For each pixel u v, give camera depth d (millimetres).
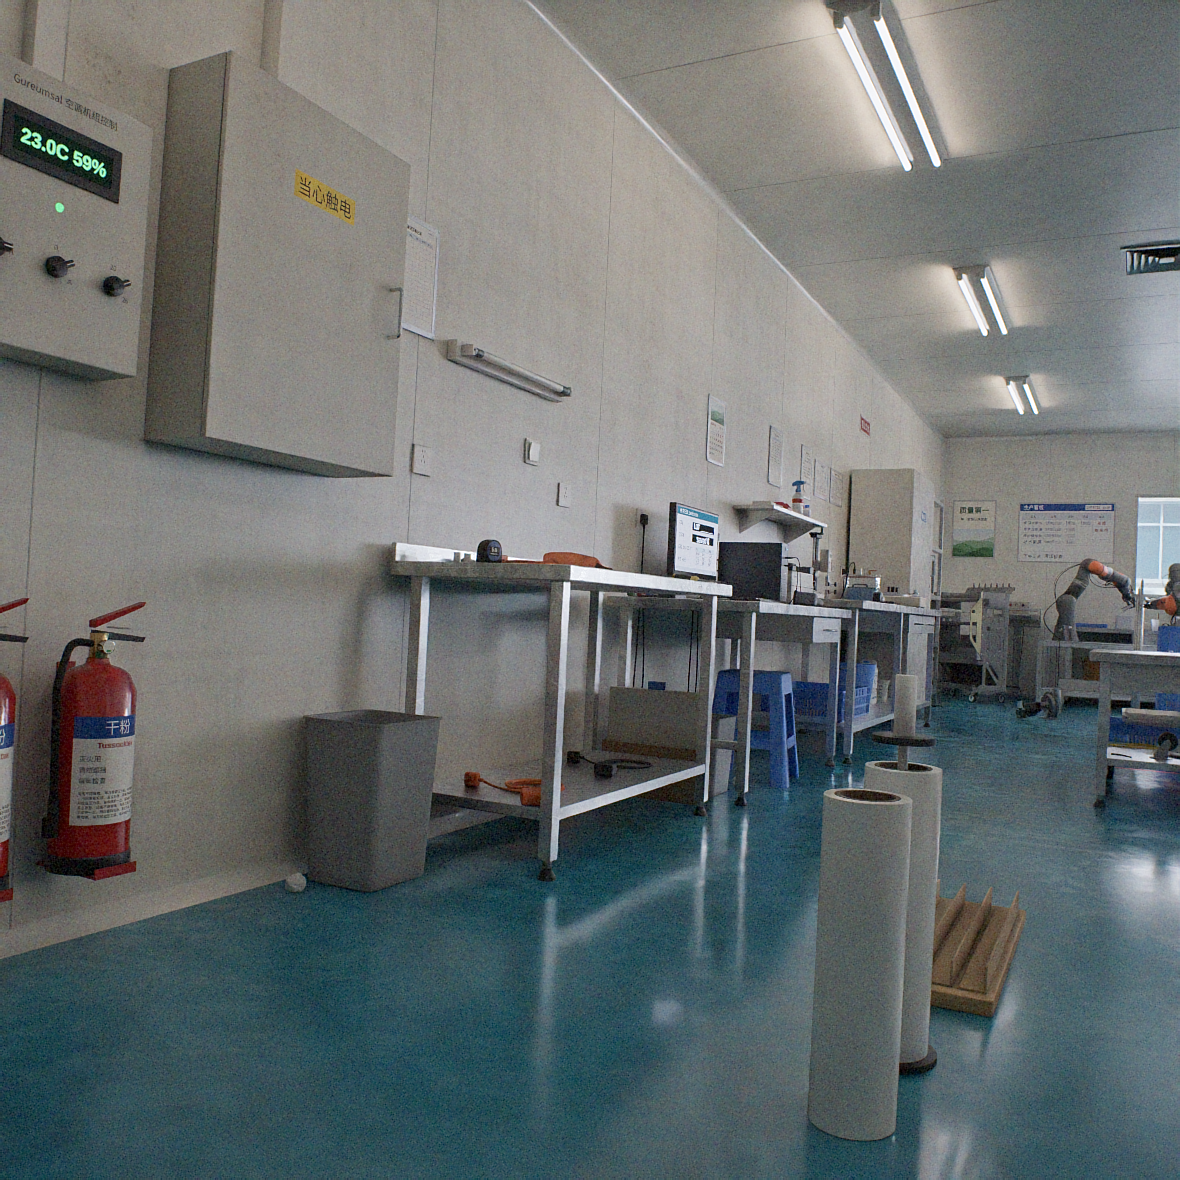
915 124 4074
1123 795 4372
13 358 1859
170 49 2153
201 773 2299
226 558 2346
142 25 2089
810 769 4762
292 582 2536
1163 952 2205
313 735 2473
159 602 2185
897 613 6024
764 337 5689
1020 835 3429
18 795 1910
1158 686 4164
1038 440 10672
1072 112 3981
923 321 6889
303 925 2141
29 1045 1500
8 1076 1399
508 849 2914
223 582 2341
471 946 2065
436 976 1887
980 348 7477
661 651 4560
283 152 2207
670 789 3774
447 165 3044
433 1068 1507
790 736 4537
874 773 1605
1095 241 5298
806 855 3008
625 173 4098
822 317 6730
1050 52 3569
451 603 3137
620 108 4041
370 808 2396
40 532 1936
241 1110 1349
